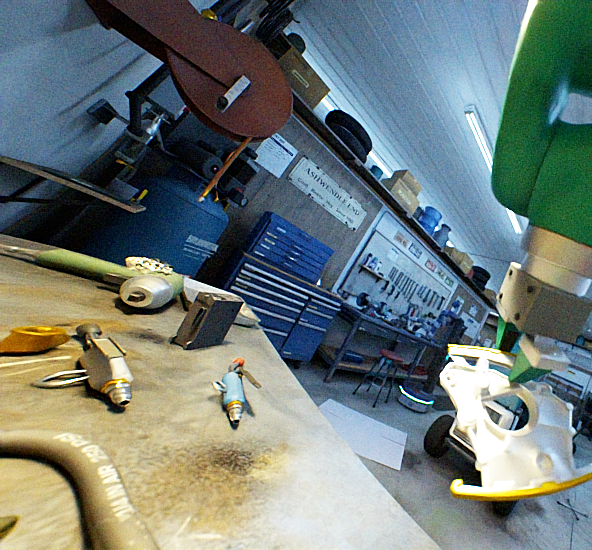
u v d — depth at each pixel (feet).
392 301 12.513
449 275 16.012
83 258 1.137
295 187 7.484
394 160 13.915
